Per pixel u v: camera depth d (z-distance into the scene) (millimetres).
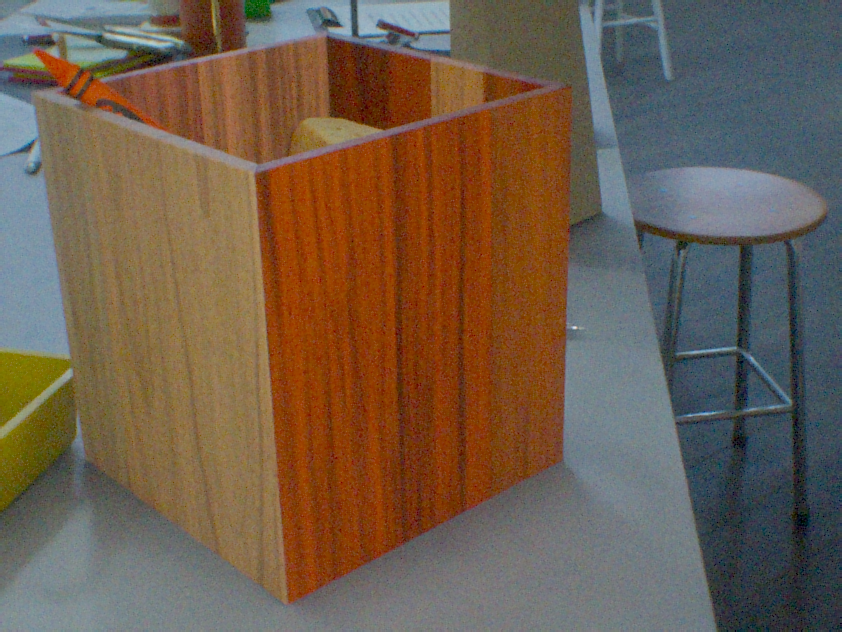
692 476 2260
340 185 581
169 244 618
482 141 634
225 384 617
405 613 629
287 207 564
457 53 1039
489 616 625
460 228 642
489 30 1004
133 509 719
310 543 634
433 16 1916
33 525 706
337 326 605
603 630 613
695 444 2360
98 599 644
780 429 2402
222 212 574
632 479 736
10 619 630
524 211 670
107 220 659
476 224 649
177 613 633
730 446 2350
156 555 678
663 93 4610
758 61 5021
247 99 767
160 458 694
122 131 621
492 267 666
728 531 2103
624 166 3855
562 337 723
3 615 633
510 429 715
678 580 648
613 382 845
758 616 1899
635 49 5248
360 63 776
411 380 649
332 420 620
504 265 672
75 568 669
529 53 1039
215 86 749
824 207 1966
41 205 1194
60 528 703
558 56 1067
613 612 625
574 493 724
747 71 4880
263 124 780
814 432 2388
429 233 628
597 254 1050
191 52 1661
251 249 565
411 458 666
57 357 776
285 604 637
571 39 1079
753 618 1895
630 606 629
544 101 656
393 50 751
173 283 627
